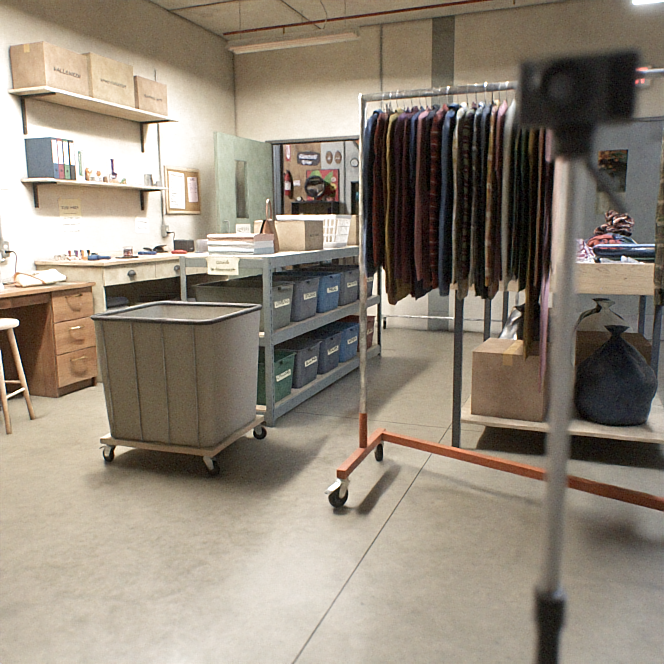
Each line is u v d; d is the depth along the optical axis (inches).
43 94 179.97
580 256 163.65
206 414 116.65
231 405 124.14
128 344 118.44
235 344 123.34
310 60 277.57
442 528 97.09
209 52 271.98
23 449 133.23
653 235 239.53
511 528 96.88
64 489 112.80
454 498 107.59
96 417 154.97
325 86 276.94
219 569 86.16
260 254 147.48
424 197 97.84
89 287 180.53
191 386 116.00
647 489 110.44
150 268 201.81
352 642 70.89
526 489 110.92
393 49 264.06
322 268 206.64
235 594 80.30
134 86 211.69
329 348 181.18
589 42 237.79
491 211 91.69
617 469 119.45
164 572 85.54
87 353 181.12
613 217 178.38
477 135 90.43
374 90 269.51
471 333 266.75
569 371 26.37
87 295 179.96
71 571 86.01
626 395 122.42
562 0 236.57
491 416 131.39
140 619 75.39
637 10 230.68
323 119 279.55
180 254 223.73
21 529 98.07
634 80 23.12
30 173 186.24
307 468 121.40
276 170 468.50
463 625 73.69
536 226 89.78
